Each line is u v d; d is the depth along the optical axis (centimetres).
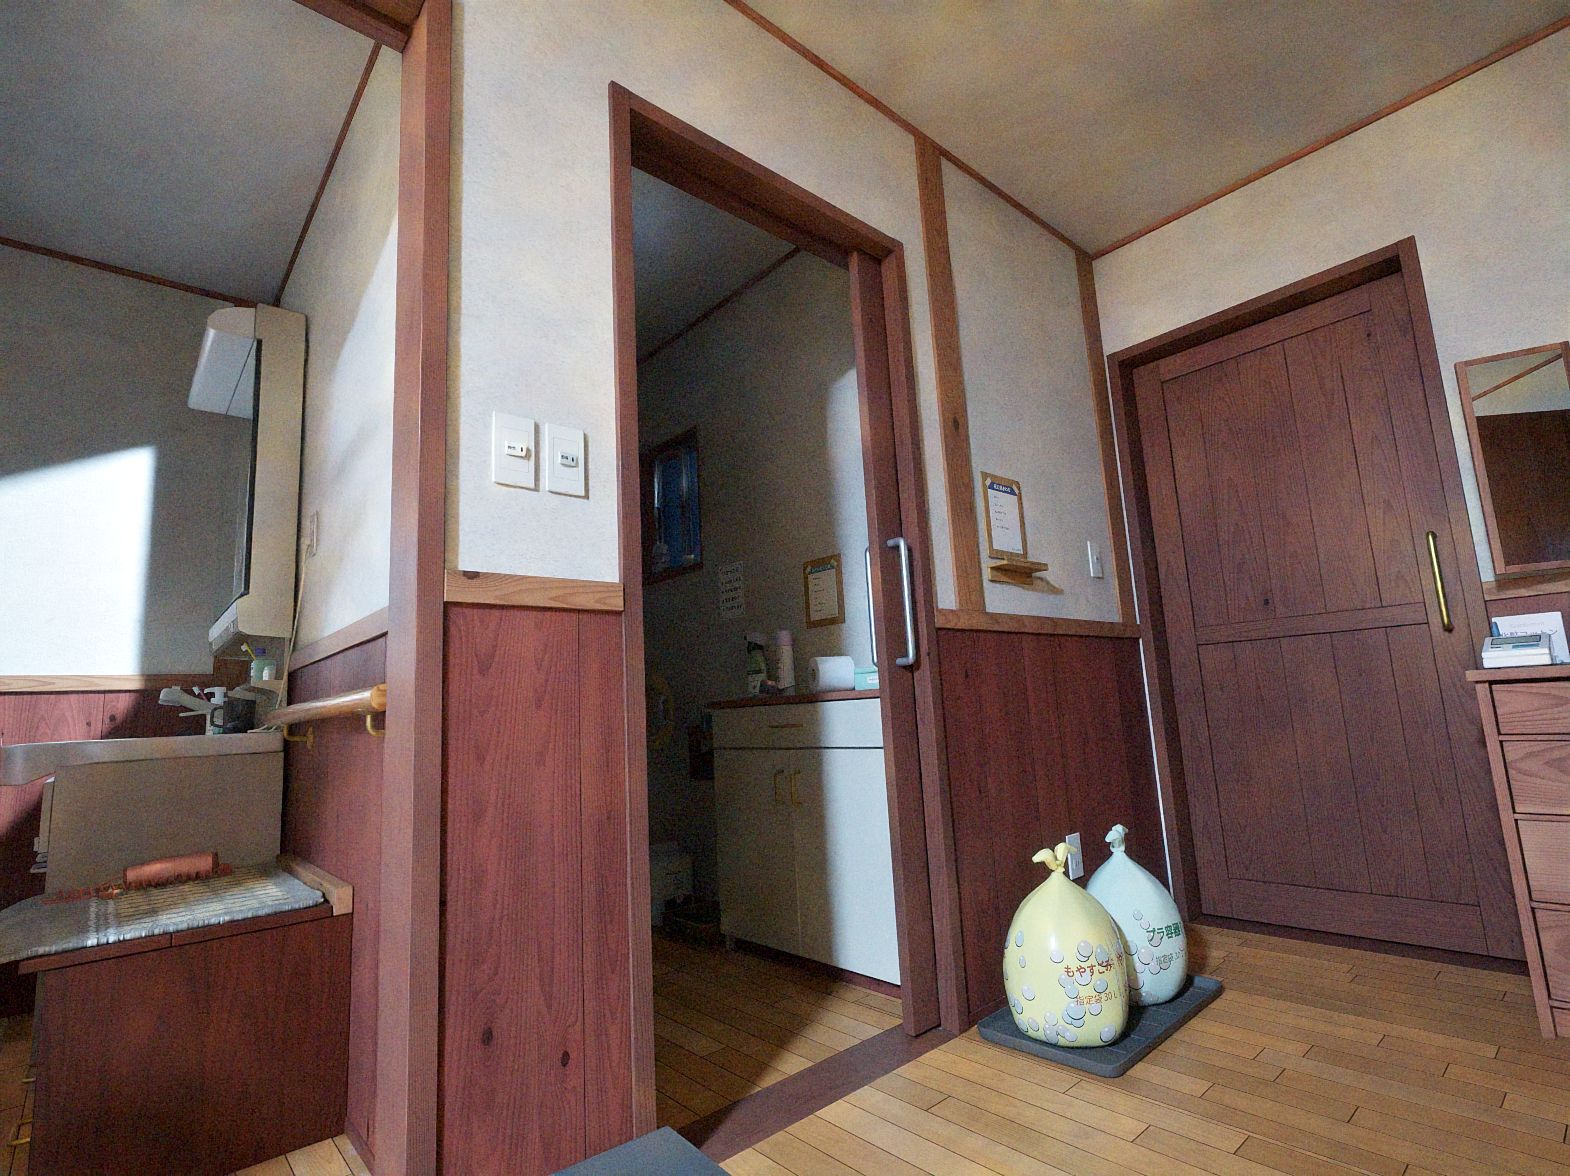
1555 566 184.2
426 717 109.9
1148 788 256.6
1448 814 212.6
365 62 190.1
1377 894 223.3
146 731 252.2
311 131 210.8
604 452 137.7
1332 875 231.6
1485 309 205.1
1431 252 214.4
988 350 231.6
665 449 341.5
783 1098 150.8
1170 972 182.6
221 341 226.1
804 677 259.7
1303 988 191.2
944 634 194.9
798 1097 150.8
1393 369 227.0
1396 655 223.3
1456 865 210.7
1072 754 227.5
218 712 241.2
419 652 110.6
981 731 199.2
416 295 120.6
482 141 130.9
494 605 119.6
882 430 198.8
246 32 180.3
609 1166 66.6
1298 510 244.0
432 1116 103.0
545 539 127.7
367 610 161.7
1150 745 262.3
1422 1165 119.2
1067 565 244.2
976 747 196.7
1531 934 160.9
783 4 180.7
